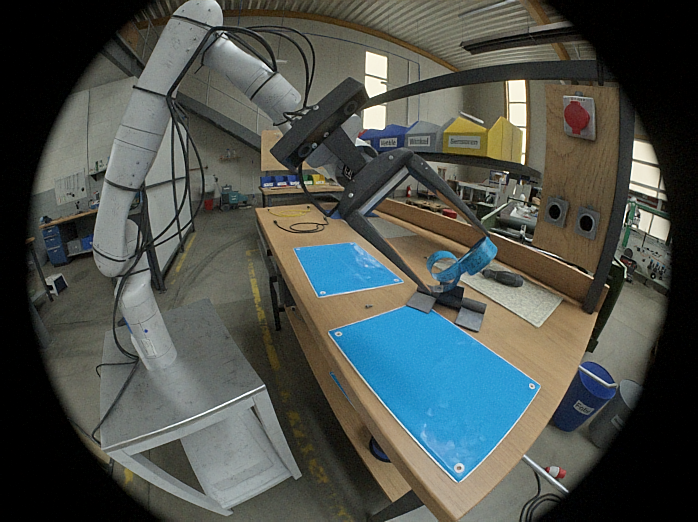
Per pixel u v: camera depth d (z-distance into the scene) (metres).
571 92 0.311
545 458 0.575
